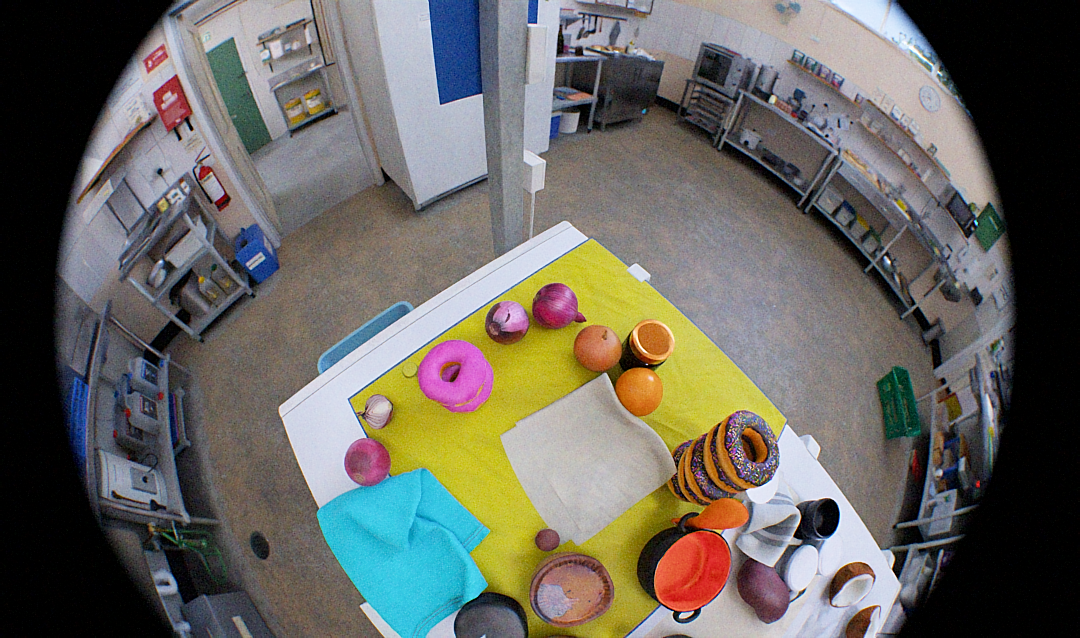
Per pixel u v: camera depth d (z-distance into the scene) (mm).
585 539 359
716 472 297
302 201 2138
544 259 625
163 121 525
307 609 699
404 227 1917
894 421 1131
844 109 1604
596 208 2081
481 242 1850
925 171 1038
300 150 2770
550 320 486
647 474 403
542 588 285
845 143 1836
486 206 2041
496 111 464
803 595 252
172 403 997
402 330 525
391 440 422
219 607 391
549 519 374
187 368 1233
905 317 1808
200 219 1158
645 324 458
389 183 2212
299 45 2247
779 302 1732
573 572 297
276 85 2453
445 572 319
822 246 2186
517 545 353
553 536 342
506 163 564
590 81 2431
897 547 579
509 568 334
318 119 3380
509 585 320
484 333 529
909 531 659
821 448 1181
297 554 849
